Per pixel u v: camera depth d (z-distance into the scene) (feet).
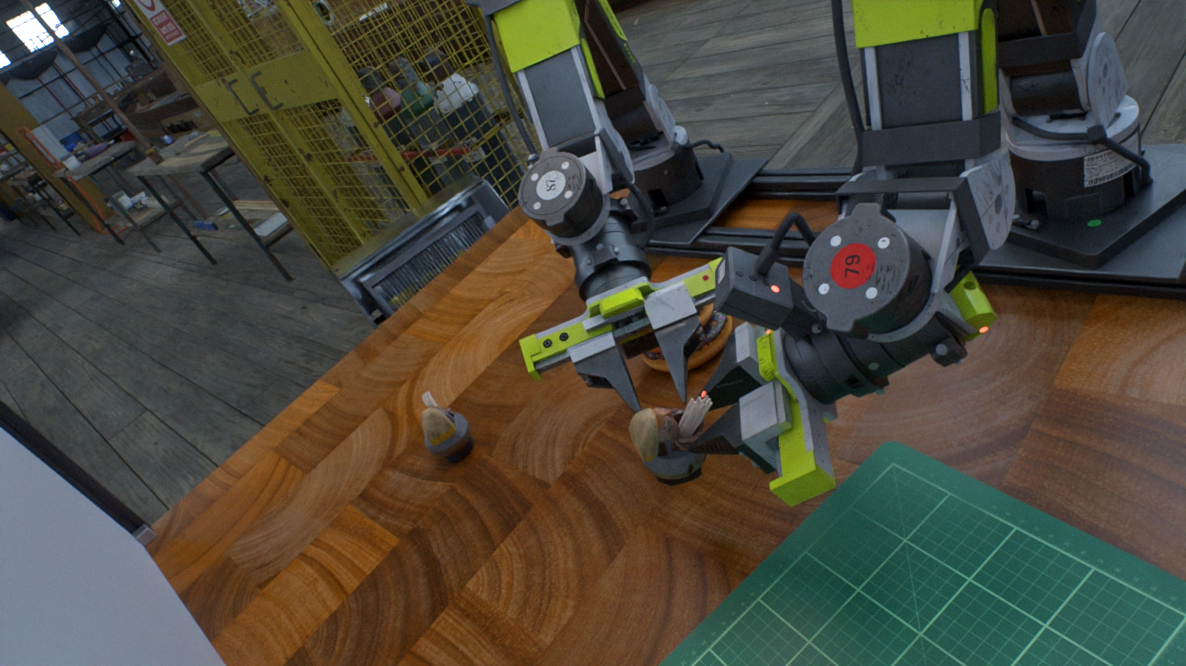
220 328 13.950
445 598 2.273
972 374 2.075
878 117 1.545
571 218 2.001
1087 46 1.839
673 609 1.906
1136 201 2.073
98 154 21.298
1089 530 1.621
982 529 1.715
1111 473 1.697
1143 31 8.350
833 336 1.561
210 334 13.929
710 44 14.502
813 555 1.846
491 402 2.985
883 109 1.538
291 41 28.627
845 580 1.761
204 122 31.919
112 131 55.333
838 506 1.923
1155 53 7.928
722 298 1.515
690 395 2.508
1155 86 7.492
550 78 2.283
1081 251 2.017
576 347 2.075
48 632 1.371
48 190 50.392
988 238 1.498
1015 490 1.762
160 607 2.410
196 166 12.848
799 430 1.559
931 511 1.803
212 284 16.429
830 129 9.721
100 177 42.946
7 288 27.289
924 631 1.597
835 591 1.750
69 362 16.470
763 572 1.869
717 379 1.846
